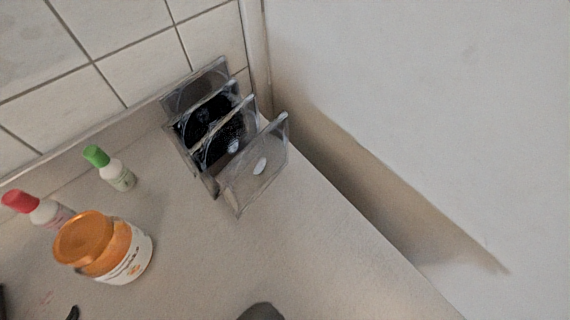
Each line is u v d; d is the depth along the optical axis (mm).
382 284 335
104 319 314
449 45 281
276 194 410
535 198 295
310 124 633
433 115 344
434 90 323
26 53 305
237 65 570
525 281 367
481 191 347
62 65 338
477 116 298
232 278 340
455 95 305
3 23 278
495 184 325
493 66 259
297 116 667
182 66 470
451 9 262
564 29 206
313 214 390
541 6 210
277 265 349
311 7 418
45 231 376
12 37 289
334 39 415
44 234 373
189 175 430
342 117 511
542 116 248
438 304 322
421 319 313
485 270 419
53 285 335
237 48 542
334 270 345
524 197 304
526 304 388
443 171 380
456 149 343
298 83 576
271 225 381
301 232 375
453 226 424
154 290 332
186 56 466
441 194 408
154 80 445
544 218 298
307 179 425
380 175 512
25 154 365
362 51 382
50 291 331
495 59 254
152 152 457
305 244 365
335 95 491
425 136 373
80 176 429
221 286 334
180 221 384
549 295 348
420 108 354
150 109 456
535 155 271
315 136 646
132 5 357
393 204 530
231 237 371
